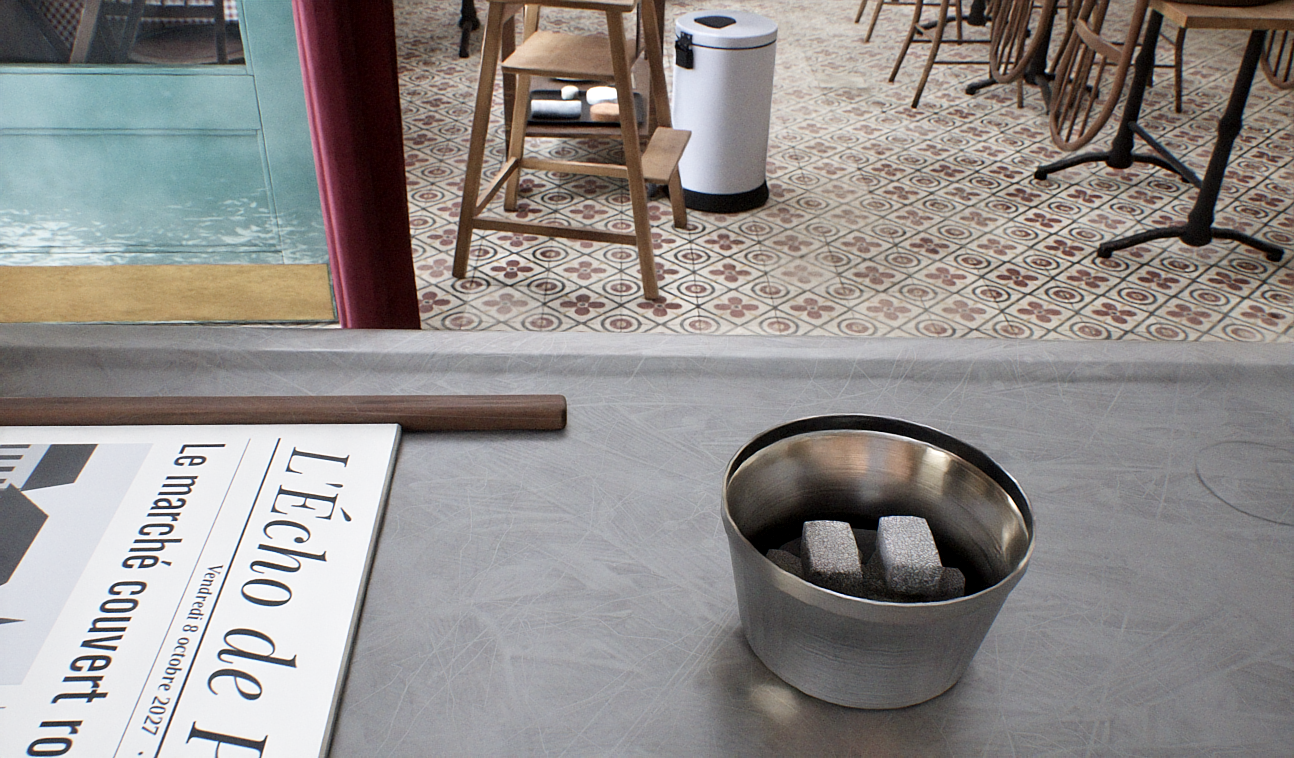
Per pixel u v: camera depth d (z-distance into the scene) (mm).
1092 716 360
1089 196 3651
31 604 380
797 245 3269
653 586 406
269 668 359
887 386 526
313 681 355
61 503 426
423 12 5357
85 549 404
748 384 524
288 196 2602
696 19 3263
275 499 432
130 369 517
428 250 3169
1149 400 522
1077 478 469
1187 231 3212
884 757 344
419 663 371
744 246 3253
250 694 350
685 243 3258
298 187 2592
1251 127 4284
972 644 351
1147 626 396
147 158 2542
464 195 2908
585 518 437
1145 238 3222
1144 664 380
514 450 474
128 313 2729
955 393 522
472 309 2884
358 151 2342
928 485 404
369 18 2268
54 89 2434
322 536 414
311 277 2714
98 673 355
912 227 3401
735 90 3258
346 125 2305
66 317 2723
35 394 499
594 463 468
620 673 370
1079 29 3039
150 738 334
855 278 3099
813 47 5043
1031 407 514
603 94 3593
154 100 2462
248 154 2554
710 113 3298
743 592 364
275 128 2514
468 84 4448
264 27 2396
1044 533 438
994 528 381
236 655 363
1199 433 500
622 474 462
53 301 2698
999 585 329
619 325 2836
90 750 330
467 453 471
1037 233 3391
